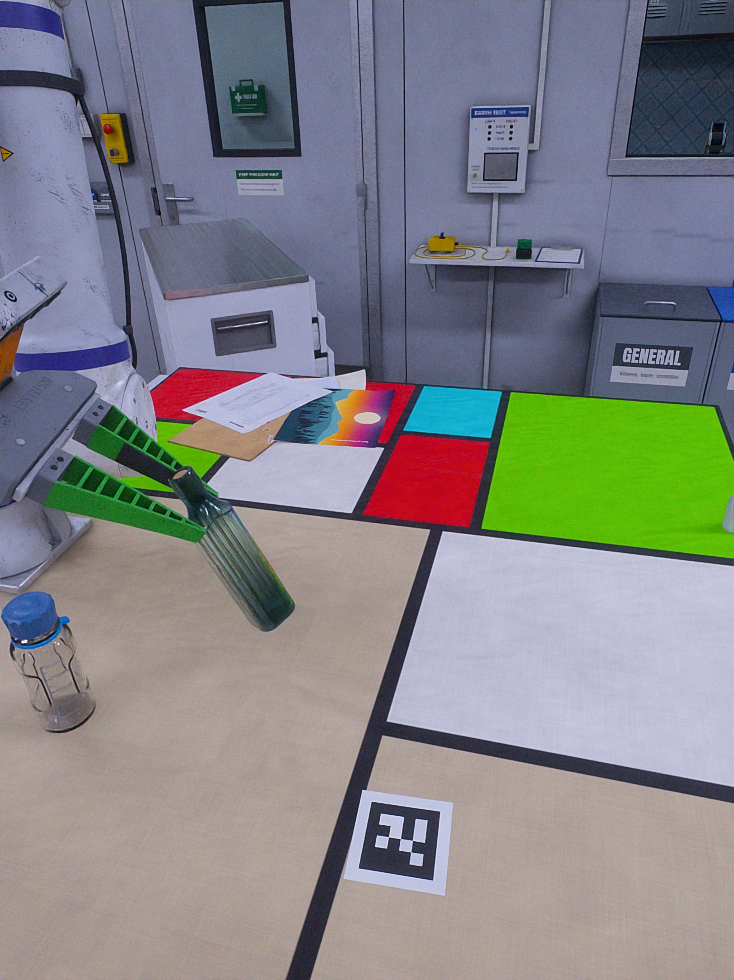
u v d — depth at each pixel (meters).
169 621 1.001
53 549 1.117
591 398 1.586
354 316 3.198
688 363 2.519
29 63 0.855
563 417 1.509
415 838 0.710
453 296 3.041
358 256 3.052
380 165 2.846
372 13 2.578
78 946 0.635
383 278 3.081
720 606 0.987
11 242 0.918
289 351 2.179
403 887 0.669
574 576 1.054
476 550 1.118
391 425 1.506
